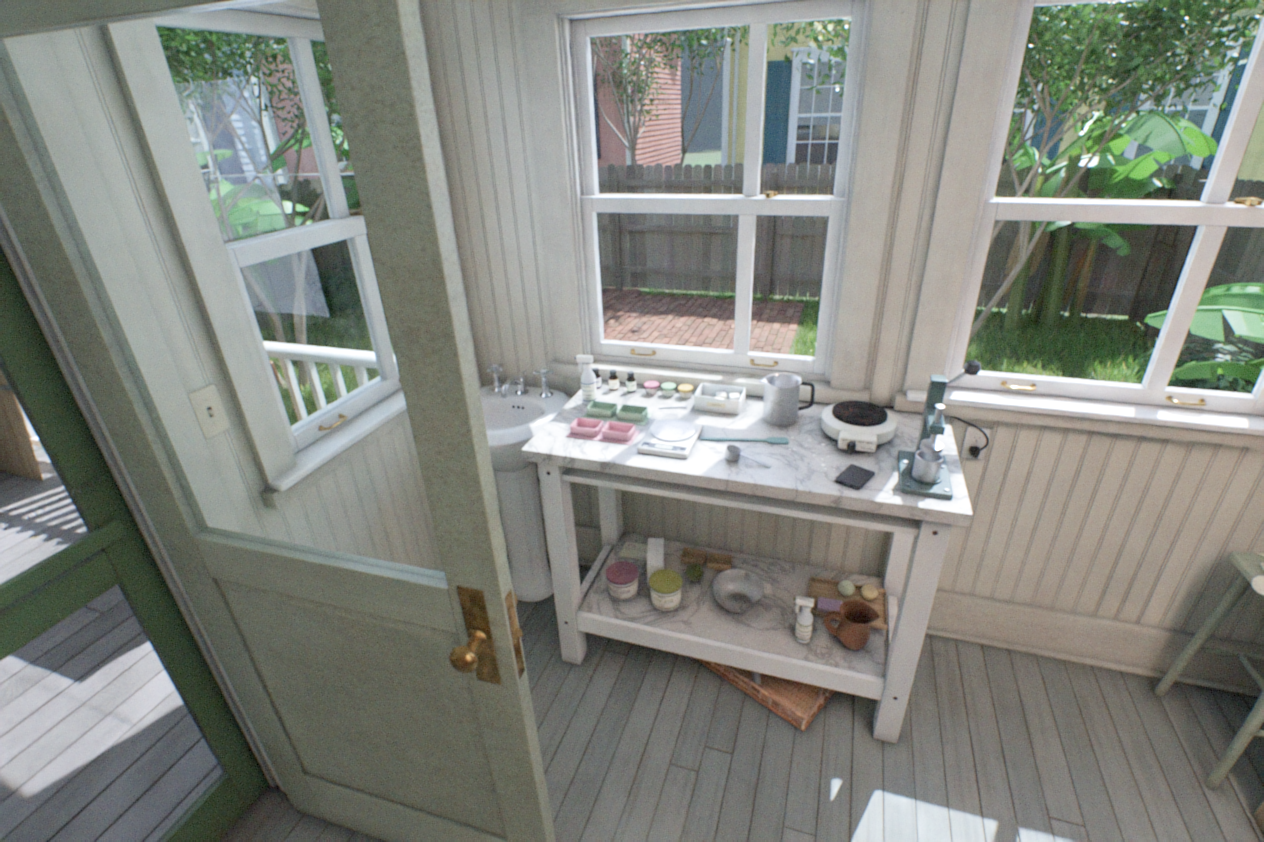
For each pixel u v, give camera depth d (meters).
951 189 1.636
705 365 2.154
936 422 1.489
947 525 1.510
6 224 1.062
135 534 1.384
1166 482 1.809
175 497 1.224
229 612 1.371
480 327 2.350
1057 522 1.970
